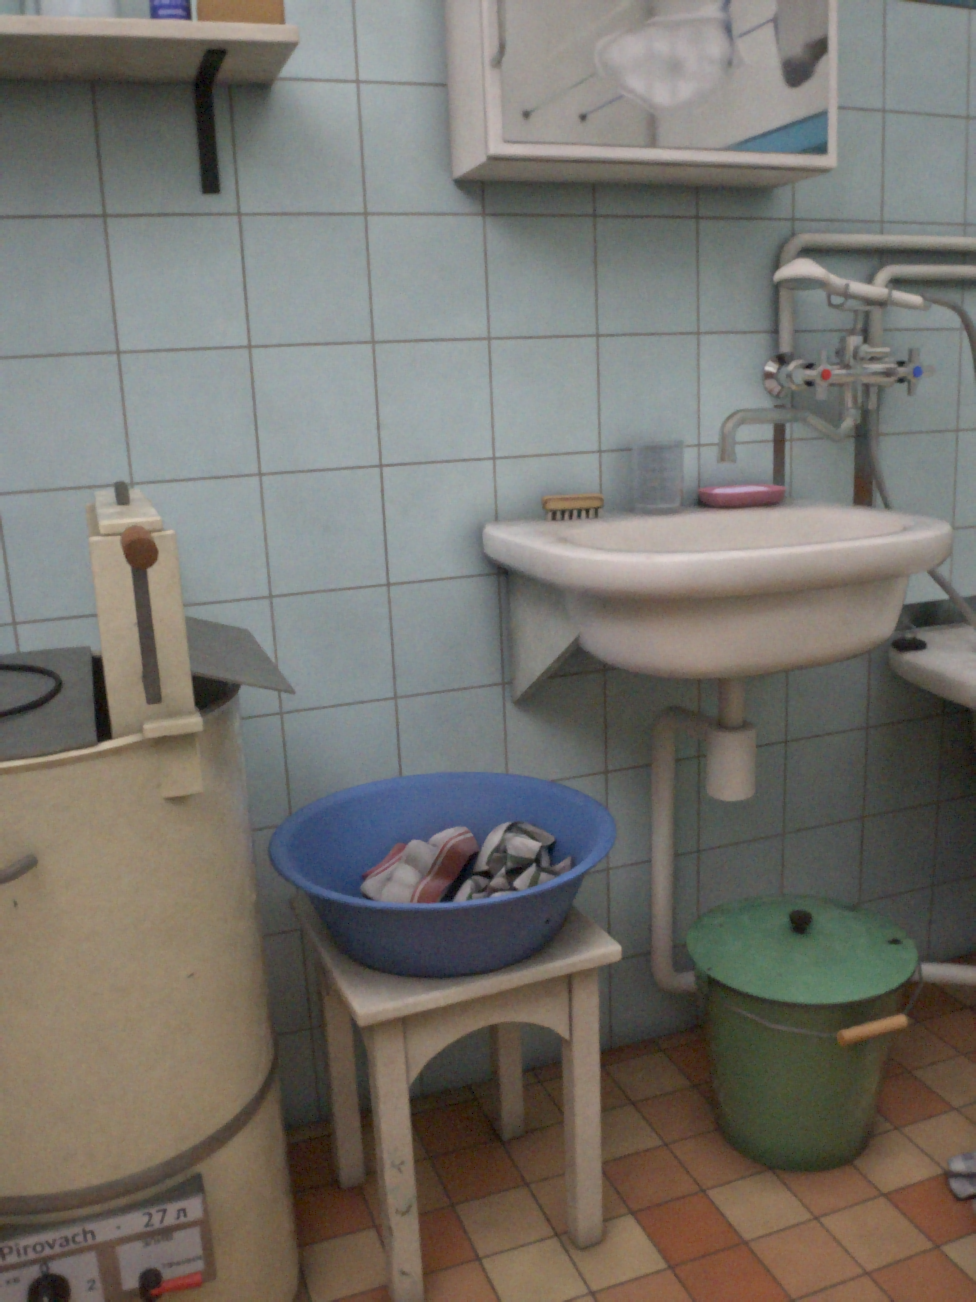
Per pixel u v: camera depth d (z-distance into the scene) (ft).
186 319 4.268
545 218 4.659
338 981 3.877
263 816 4.789
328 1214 4.586
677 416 5.055
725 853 5.652
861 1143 4.752
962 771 6.083
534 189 4.618
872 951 4.640
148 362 4.255
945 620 5.823
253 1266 3.704
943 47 5.124
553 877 4.034
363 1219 4.551
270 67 3.942
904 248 5.197
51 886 3.036
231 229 4.254
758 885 5.766
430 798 4.703
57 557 4.290
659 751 5.125
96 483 4.283
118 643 3.067
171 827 3.235
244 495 4.483
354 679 4.800
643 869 5.503
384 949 3.794
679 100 4.259
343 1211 4.601
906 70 5.083
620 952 4.027
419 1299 4.081
